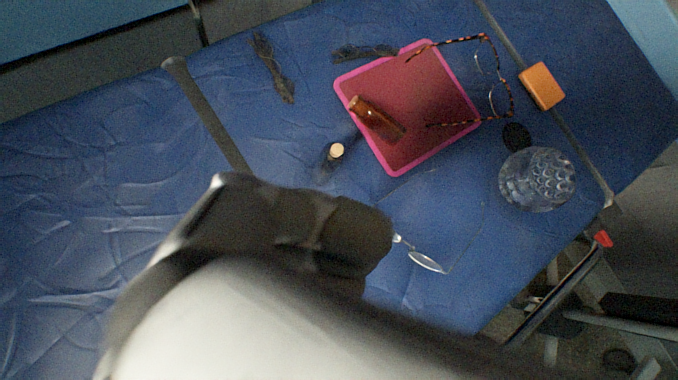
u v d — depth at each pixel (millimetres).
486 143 502
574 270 553
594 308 1271
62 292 326
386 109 463
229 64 421
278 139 417
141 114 381
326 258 91
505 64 548
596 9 638
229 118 409
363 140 448
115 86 382
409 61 491
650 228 1009
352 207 78
